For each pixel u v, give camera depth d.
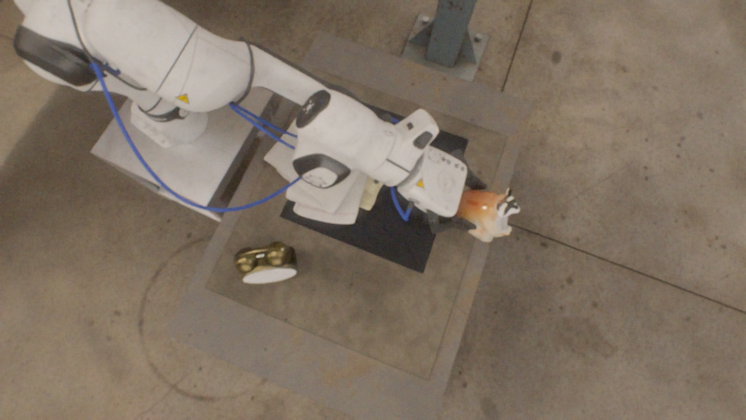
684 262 1.525
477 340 1.435
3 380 1.370
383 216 0.919
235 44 0.565
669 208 1.587
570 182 1.612
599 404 1.378
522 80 1.744
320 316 0.856
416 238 0.906
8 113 1.665
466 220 0.701
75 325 1.427
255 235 0.904
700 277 1.509
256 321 0.859
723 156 1.656
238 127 1.150
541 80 1.745
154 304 1.453
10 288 1.460
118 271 1.485
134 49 0.477
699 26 1.846
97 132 1.645
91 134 1.642
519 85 1.736
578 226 1.560
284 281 0.876
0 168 1.594
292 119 0.987
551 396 1.384
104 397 1.362
